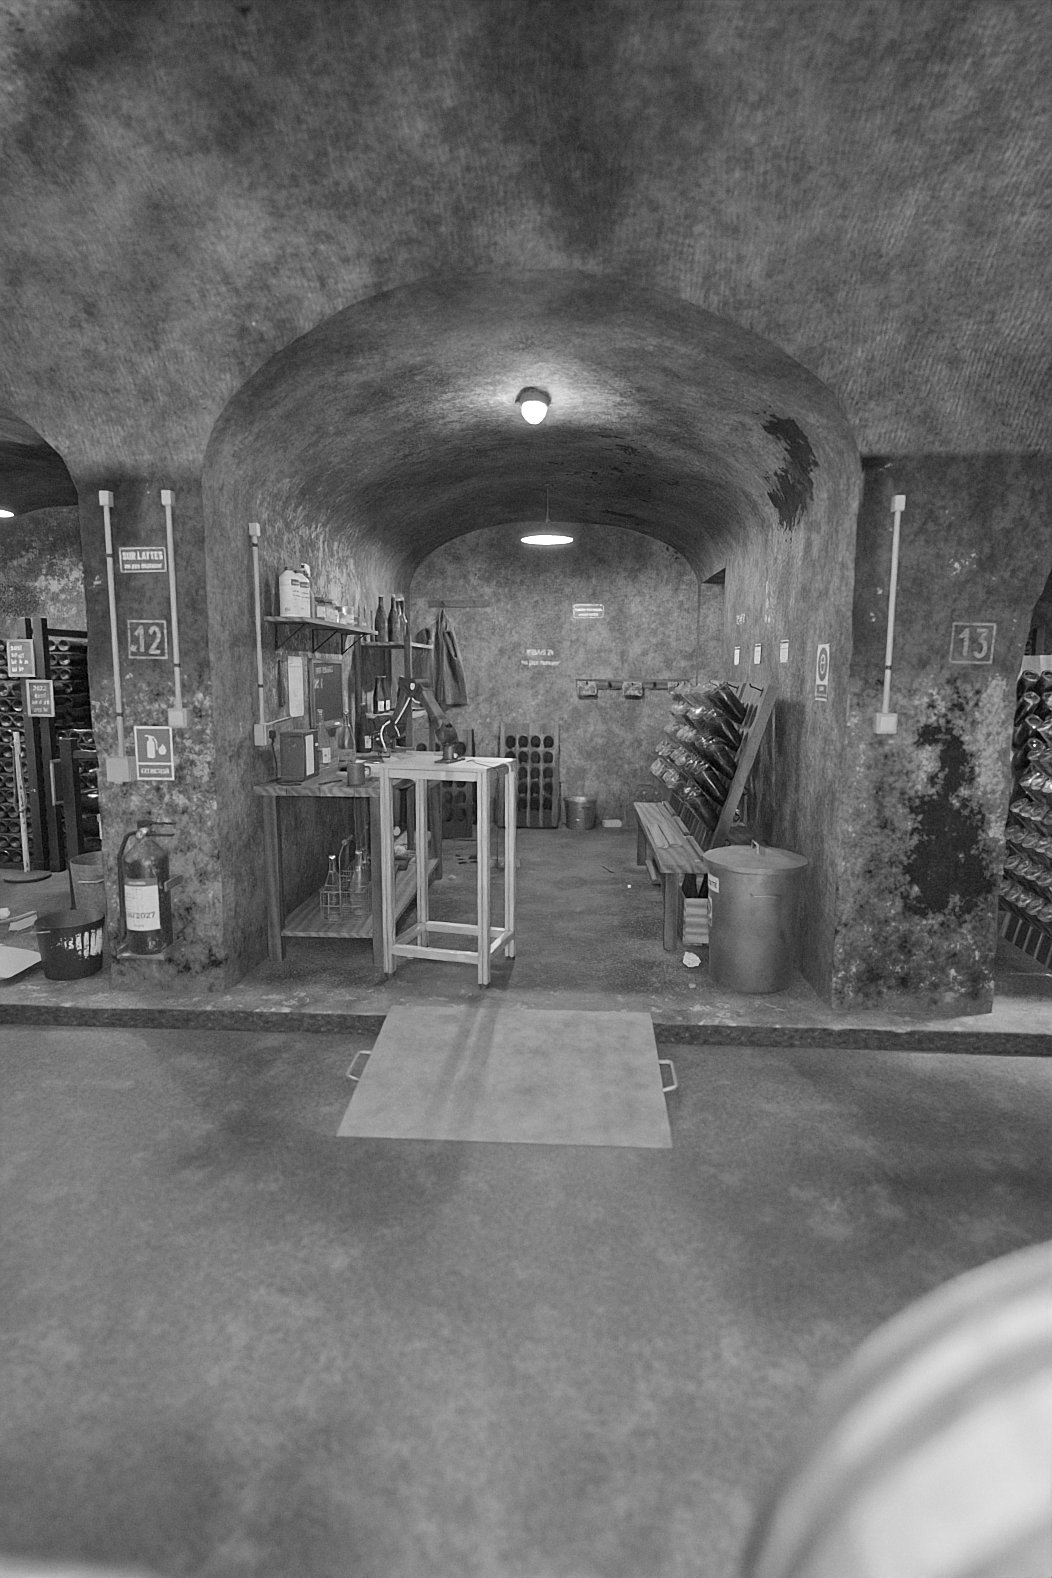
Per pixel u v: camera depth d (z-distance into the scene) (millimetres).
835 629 3211
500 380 3502
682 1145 2448
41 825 5340
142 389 2924
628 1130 2501
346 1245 2017
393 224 2475
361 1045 3094
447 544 6871
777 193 2342
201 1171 2312
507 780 3649
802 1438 552
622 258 2529
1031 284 2551
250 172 2340
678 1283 1895
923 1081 2837
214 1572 1285
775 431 3369
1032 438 2865
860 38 1967
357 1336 1742
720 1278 1912
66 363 2876
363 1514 1374
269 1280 1900
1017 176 2305
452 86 2123
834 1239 2045
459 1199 2194
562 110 2176
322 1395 1599
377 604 5832
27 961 3587
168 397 2939
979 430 2856
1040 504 2946
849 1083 2821
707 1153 2408
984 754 3075
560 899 4774
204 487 3126
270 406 3132
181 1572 1285
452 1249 2005
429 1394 1603
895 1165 2352
